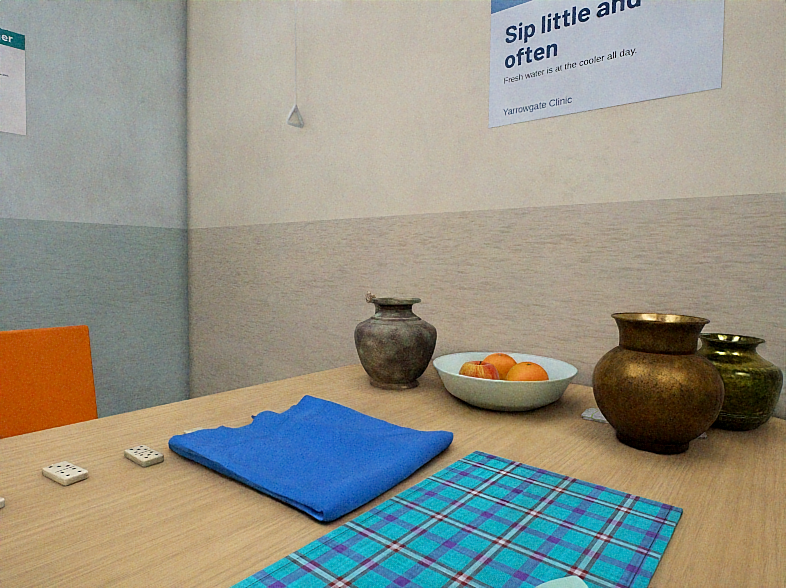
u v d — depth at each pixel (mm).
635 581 341
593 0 896
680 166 820
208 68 1738
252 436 606
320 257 1400
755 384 632
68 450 567
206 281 1800
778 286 742
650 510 442
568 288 951
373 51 1243
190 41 1810
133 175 1709
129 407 1741
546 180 970
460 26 1079
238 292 1670
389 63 1211
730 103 771
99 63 1604
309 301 1438
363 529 406
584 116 918
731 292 782
